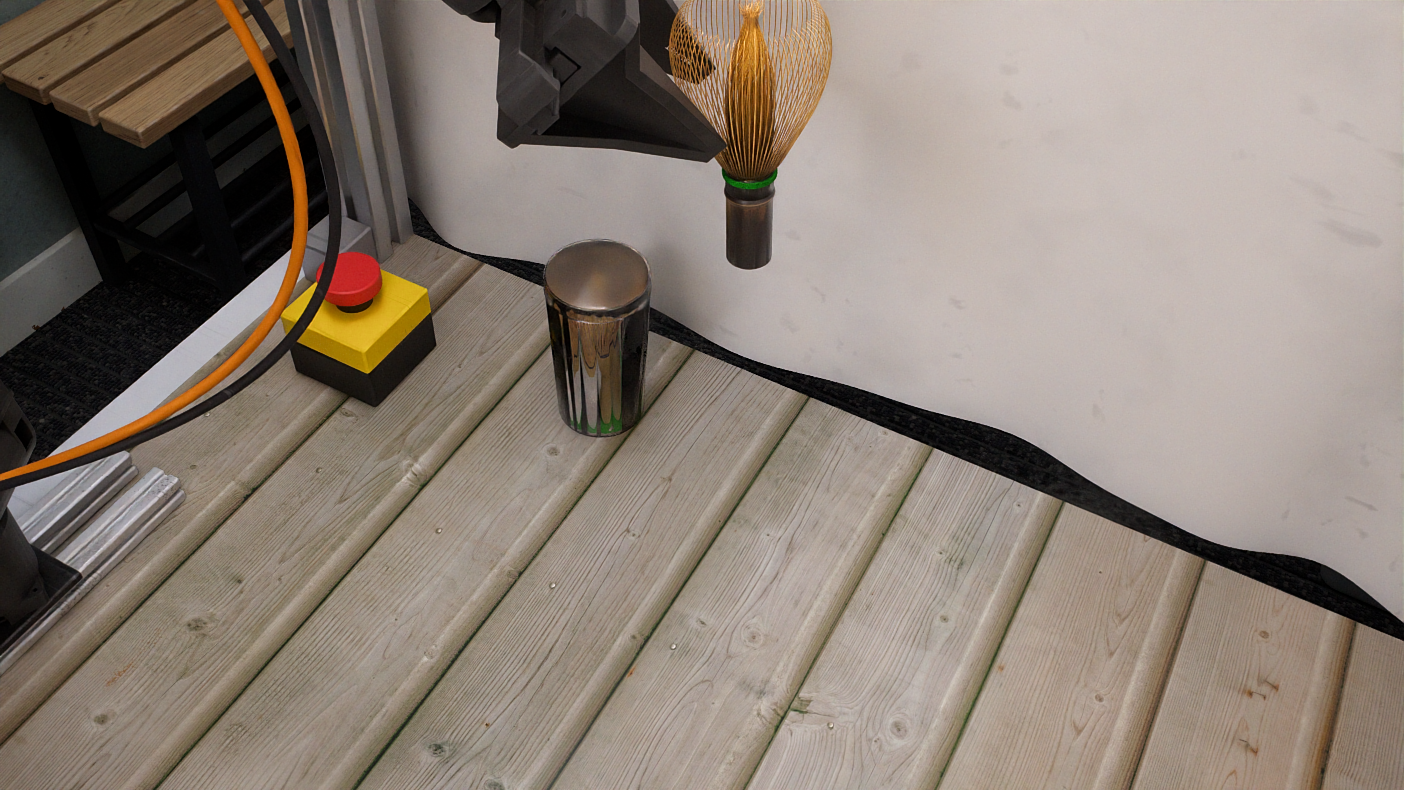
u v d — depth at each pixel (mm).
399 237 950
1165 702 720
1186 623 756
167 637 725
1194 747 702
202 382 565
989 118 687
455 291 924
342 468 811
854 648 736
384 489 801
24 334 1937
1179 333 714
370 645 726
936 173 726
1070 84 657
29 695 697
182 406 570
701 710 706
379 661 719
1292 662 741
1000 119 685
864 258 791
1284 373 692
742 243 518
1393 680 735
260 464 811
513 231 930
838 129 729
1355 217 615
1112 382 767
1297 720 716
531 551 773
